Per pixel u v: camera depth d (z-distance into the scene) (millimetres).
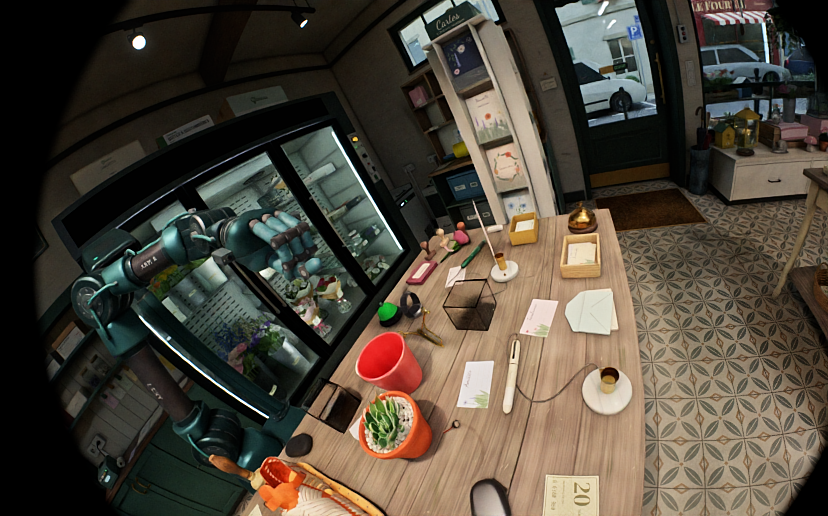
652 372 908
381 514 236
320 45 2092
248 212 272
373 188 2044
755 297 803
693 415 662
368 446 284
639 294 1278
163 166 734
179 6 543
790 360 495
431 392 407
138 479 503
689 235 1384
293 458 371
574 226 581
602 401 259
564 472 223
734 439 486
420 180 3145
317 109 1548
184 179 837
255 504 289
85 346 558
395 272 2215
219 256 239
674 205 1697
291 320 1352
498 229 777
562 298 453
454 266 722
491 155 819
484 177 909
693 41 1021
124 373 765
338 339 1633
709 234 1283
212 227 278
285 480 305
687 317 996
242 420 1207
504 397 335
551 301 459
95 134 589
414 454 296
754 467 359
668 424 700
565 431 264
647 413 786
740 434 482
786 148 816
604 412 250
